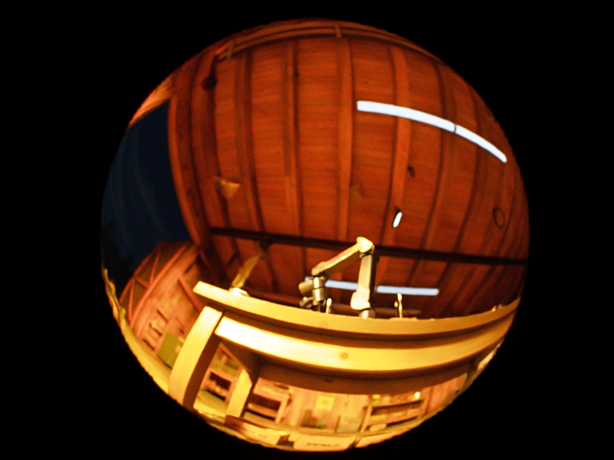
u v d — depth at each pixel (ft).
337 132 9.163
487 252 9.599
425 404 6.279
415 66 5.429
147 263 12.459
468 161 7.754
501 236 9.178
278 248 14.488
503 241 8.971
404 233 11.548
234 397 1.851
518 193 5.881
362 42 5.283
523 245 7.547
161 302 8.946
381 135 8.707
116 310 1.678
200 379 1.089
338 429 6.274
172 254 12.727
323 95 8.087
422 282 13.417
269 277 15.630
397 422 6.523
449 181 8.241
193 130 10.247
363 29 3.443
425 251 10.937
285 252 14.560
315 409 9.244
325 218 12.238
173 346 8.039
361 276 2.272
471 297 13.237
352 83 7.405
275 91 8.284
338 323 1.486
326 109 8.533
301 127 9.369
